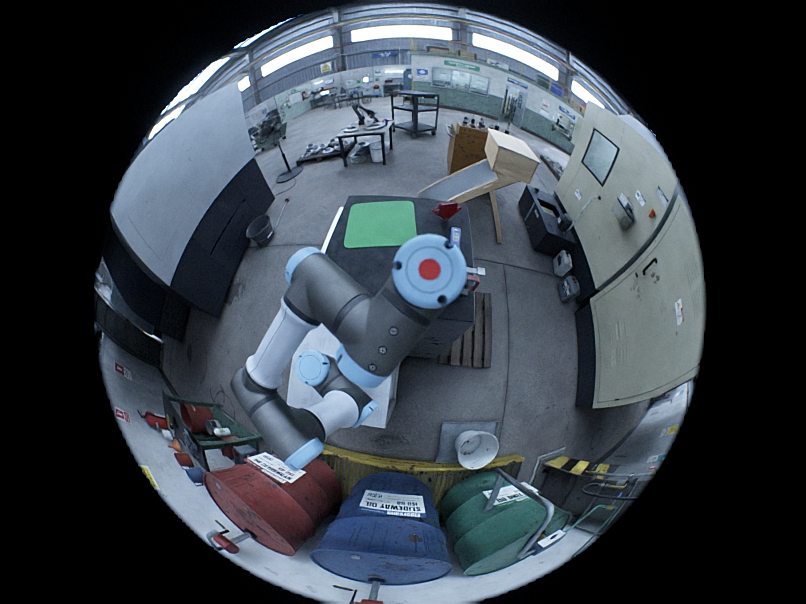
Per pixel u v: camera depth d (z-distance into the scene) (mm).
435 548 244
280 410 219
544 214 1531
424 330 195
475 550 197
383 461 1074
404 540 292
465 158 1634
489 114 3986
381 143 2004
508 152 922
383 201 765
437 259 158
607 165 687
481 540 259
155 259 470
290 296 213
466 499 699
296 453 181
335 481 914
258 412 197
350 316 194
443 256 158
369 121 2049
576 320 1465
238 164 1160
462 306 592
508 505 450
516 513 346
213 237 1243
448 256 157
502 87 2458
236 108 499
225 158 915
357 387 457
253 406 200
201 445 391
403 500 638
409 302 183
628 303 683
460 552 238
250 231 1752
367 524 397
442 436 1211
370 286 621
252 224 1752
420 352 1180
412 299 164
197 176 661
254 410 197
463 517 536
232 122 633
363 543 250
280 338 218
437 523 495
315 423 253
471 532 364
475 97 3412
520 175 1060
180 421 397
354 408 380
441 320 586
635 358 510
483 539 260
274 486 469
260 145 3177
